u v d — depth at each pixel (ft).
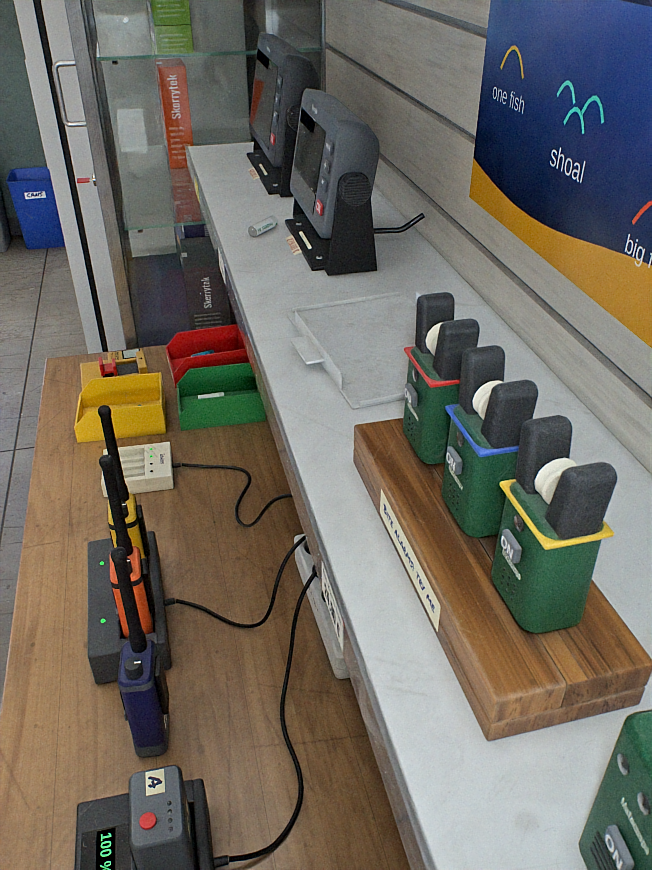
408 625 1.496
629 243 1.840
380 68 3.481
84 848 2.242
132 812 2.086
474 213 2.698
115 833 2.277
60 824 2.500
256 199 3.645
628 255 1.850
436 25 2.795
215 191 3.750
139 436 4.316
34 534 3.650
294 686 2.934
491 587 1.418
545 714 1.278
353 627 1.495
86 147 6.991
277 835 2.466
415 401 1.632
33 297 12.813
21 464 8.997
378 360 2.342
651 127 1.702
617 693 1.305
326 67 4.422
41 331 11.792
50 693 2.915
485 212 2.609
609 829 0.994
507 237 2.474
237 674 2.981
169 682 2.953
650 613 1.517
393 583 1.588
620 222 1.863
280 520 3.722
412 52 3.066
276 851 2.425
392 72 3.331
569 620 1.284
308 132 3.000
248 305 2.688
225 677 2.970
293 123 3.436
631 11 1.714
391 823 2.496
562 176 2.092
